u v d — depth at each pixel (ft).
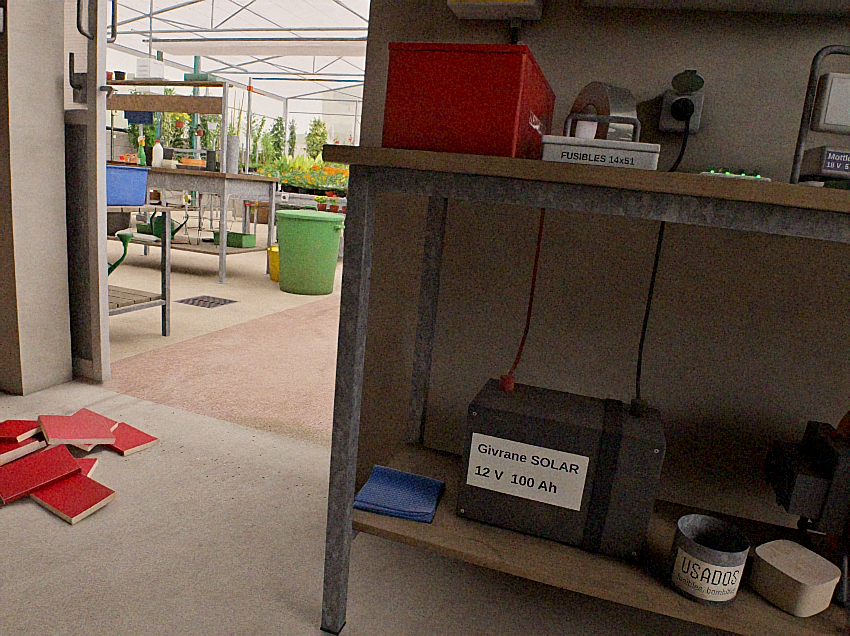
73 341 6.890
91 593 3.452
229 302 11.946
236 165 13.744
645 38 3.676
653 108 3.740
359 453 4.943
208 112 13.046
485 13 3.819
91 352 6.823
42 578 3.519
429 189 2.687
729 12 3.493
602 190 2.447
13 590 3.380
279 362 8.342
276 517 4.507
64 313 6.577
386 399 4.764
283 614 3.484
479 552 3.124
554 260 4.128
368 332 4.703
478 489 3.350
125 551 3.888
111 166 7.772
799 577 2.781
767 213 2.261
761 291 3.733
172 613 3.380
